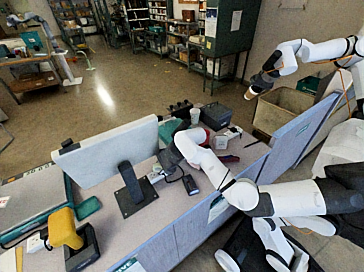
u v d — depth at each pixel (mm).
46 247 617
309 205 413
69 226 538
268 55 3201
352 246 1385
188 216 847
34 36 3693
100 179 656
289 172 1969
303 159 2090
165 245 873
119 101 3422
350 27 2185
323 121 1517
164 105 3251
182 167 943
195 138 581
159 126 974
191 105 1238
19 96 3716
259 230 1012
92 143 502
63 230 527
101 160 577
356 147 482
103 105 3310
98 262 613
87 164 550
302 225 774
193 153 535
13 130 2744
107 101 3434
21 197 752
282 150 1240
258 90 908
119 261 620
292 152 1510
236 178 981
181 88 3828
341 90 1364
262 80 824
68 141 480
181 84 4000
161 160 703
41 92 3849
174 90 3756
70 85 4120
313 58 662
